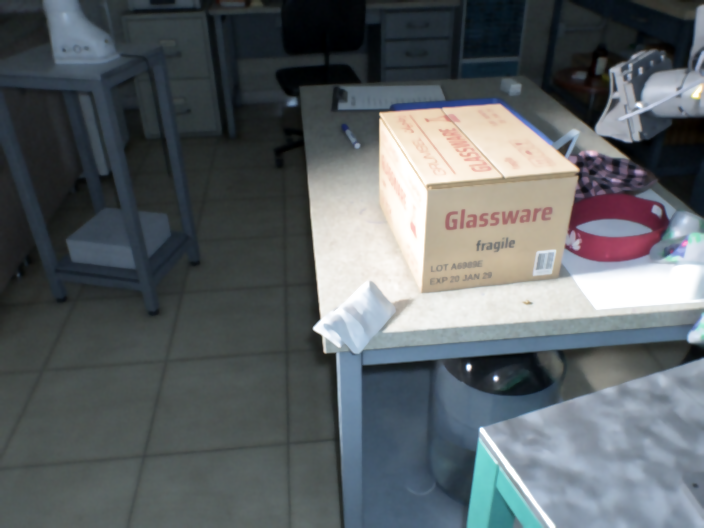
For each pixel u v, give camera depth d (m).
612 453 0.654
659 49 2.898
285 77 3.237
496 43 3.871
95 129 3.099
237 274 2.477
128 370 2.003
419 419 1.559
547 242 0.906
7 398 1.904
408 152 0.914
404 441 1.500
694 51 0.685
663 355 2.017
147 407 1.860
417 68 3.653
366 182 1.254
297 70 3.351
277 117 4.094
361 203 1.174
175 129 2.235
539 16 4.235
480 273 0.916
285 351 2.069
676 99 0.722
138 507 1.564
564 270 0.964
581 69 2.831
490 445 0.672
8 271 2.294
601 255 0.972
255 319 2.222
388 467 1.434
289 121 4.023
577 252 0.989
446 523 1.308
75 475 1.652
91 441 1.751
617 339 0.927
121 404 1.873
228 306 2.293
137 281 2.199
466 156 0.897
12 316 2.264
